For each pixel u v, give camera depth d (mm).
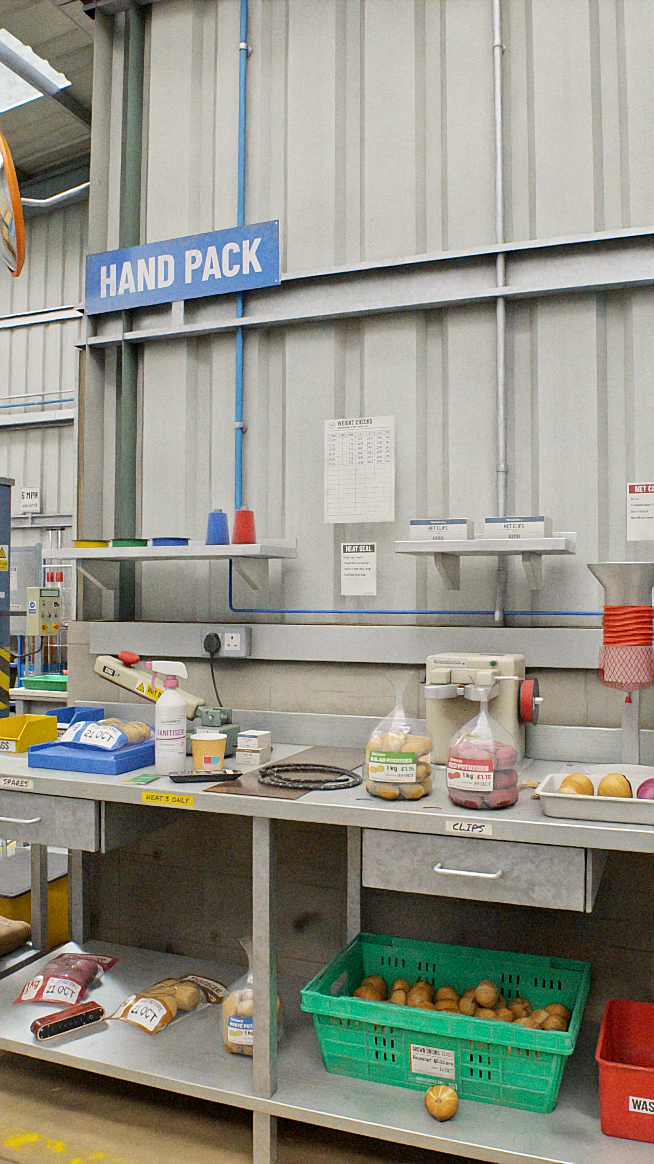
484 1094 1873
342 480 2567
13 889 3065
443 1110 1795
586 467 2386
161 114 2883
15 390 10567
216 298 2789
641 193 2344
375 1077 1960
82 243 10293
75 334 10271
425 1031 1880
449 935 2434
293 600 2683
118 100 3018
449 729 2201
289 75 2720
